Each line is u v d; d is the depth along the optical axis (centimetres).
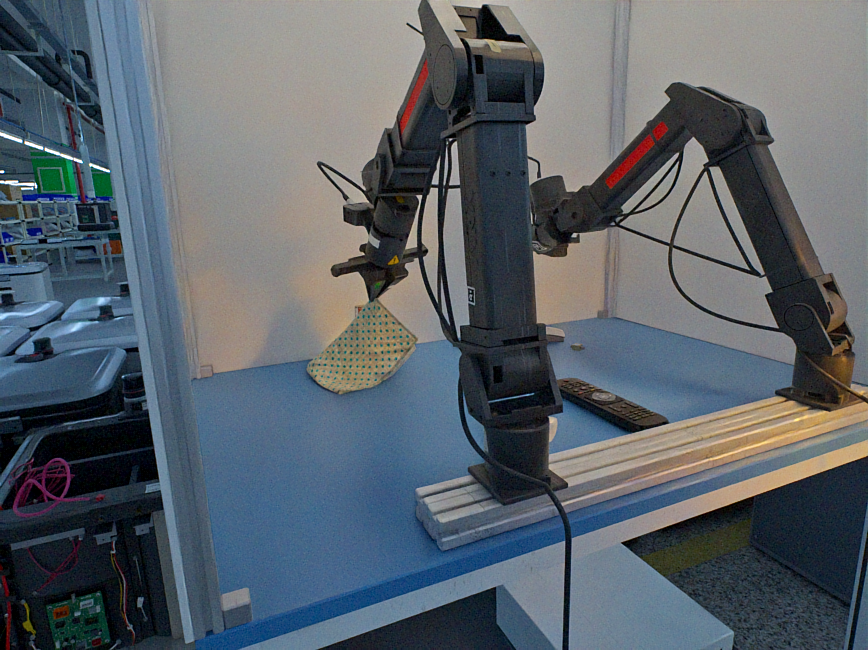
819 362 67.1
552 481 51.2
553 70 113.6
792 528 159.8
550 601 106.9
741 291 99.9
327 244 101.7
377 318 89.8
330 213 100.8
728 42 96.5
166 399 34.7
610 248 126.9
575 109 117.6
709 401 78.4
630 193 87.1
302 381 92.3
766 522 167.4
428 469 61.6
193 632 38.5
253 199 95.0
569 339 112.8
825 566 152.1
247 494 57.6
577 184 121.5
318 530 51.0
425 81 56.0
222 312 96.6
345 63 96.8
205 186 91.6
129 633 123.8
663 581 111.4
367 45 97.7
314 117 96.4
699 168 104.9
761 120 72.1
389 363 90.0
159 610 124.9
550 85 114.0
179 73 87.0
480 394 48.5
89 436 150.7
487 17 53.6
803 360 68.7
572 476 54.1
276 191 96.3
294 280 100.6
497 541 48.6
